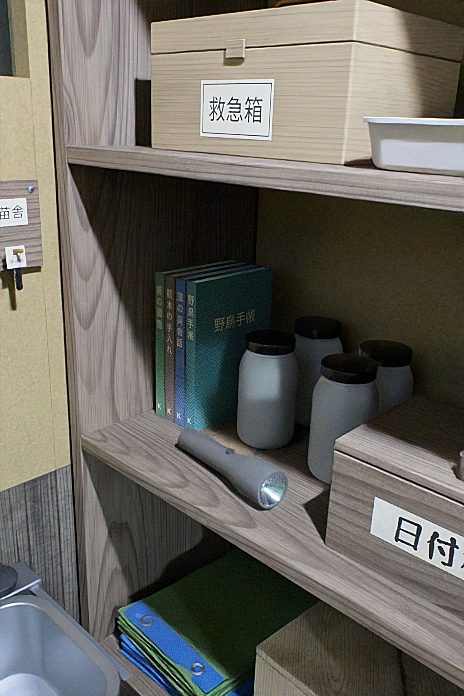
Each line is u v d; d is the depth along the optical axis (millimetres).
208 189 907
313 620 809
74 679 762
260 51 592
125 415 903
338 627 800
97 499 906
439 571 562
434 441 613
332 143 558
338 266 916
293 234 960
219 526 685
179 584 1028
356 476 602
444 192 432
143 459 798
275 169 528
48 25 714
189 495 726
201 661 876
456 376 826
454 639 535
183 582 1032
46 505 885
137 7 751
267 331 828
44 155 751
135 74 772
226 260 944
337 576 605
